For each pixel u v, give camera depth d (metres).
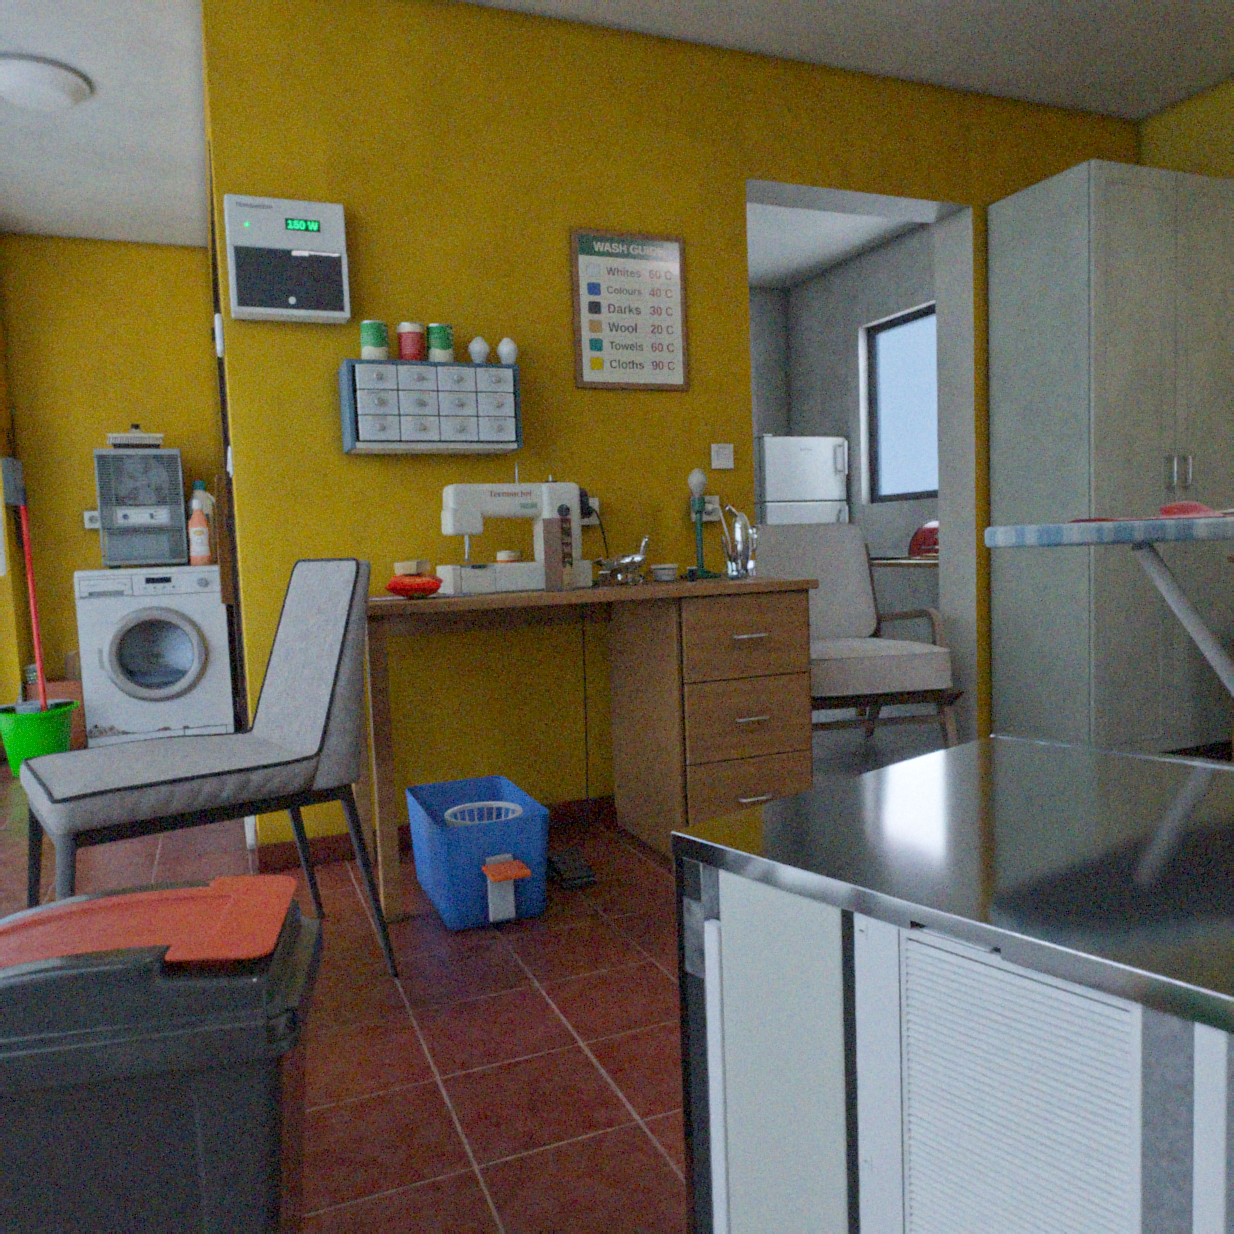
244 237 2.525
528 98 2.874
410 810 2.535
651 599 2.685
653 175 3.038
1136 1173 0.631
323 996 1.929
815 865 0.833
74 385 4.696
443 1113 1.512
